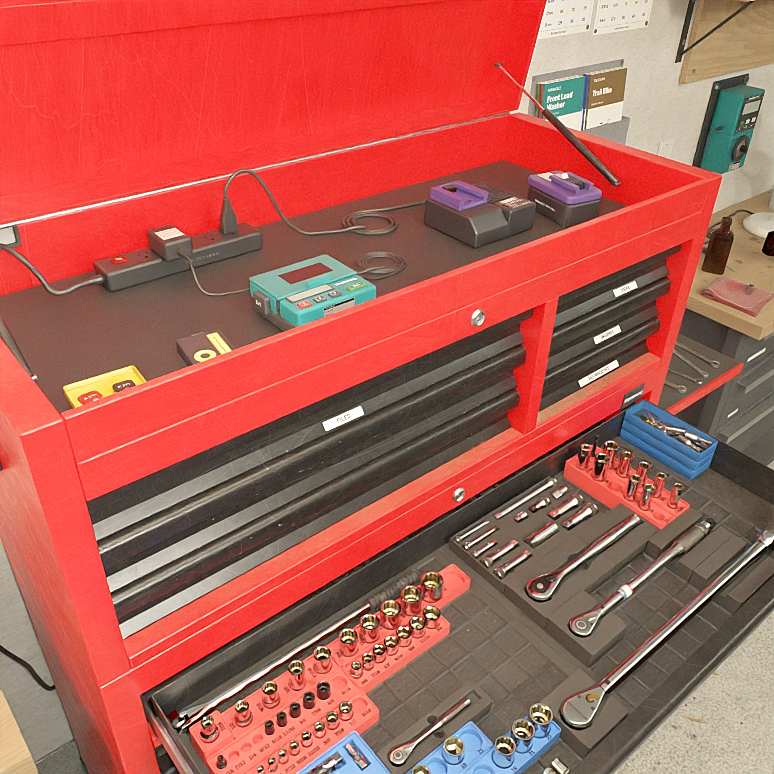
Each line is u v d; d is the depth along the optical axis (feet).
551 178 4.408
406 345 3.166
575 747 3.212
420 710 3.383
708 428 7.085
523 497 4.378
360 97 4.547
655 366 4.875
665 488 4.619
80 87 3.466
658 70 6.485
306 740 3.133
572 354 4.309
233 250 3.873
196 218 3.988
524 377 4.014
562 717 3.248
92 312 3.403
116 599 2.873
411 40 4.533
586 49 5.766
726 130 7.285
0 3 3.065
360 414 3.331
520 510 4.313
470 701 3.319
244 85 3.998
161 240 3.572
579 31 5.610
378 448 3.554
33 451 2.269
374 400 3.383
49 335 3.233
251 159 4.136
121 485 2.540
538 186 4.446
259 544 3.351
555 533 4.182
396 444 3.607
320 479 3.374
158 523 2.828
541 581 3.841
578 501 4.359
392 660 3.509
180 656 3.147
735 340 6.561
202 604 3.178
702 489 4.621
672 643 3.715
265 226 4.242
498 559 4.055
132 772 3.296
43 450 2.289
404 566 4.015
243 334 3.288
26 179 3.563
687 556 4.033
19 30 3.137
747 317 6.410
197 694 3.362
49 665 4.629
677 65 6.632
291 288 3.285
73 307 3.435
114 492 2.614
